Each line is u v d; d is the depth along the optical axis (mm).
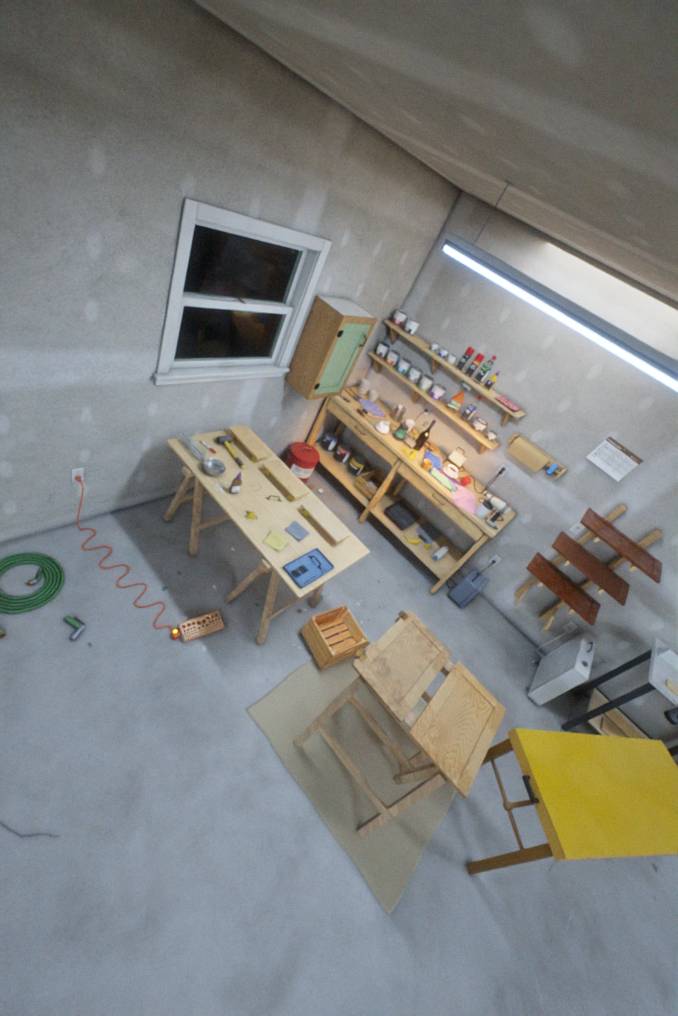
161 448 2941
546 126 747
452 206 3314
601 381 2995
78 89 1432
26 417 2109
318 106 2037
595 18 384
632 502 3067
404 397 4058
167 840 1885
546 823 1923
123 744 2075
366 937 1918
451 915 2108
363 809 2295
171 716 2249
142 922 1679
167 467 3128
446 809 2472
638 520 3072
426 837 2320
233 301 2554
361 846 2166
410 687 2113
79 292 1877
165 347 2369
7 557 2492
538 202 1704
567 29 424
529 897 2311
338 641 2996
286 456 4298
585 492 3250
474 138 1172
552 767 2112
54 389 2109
